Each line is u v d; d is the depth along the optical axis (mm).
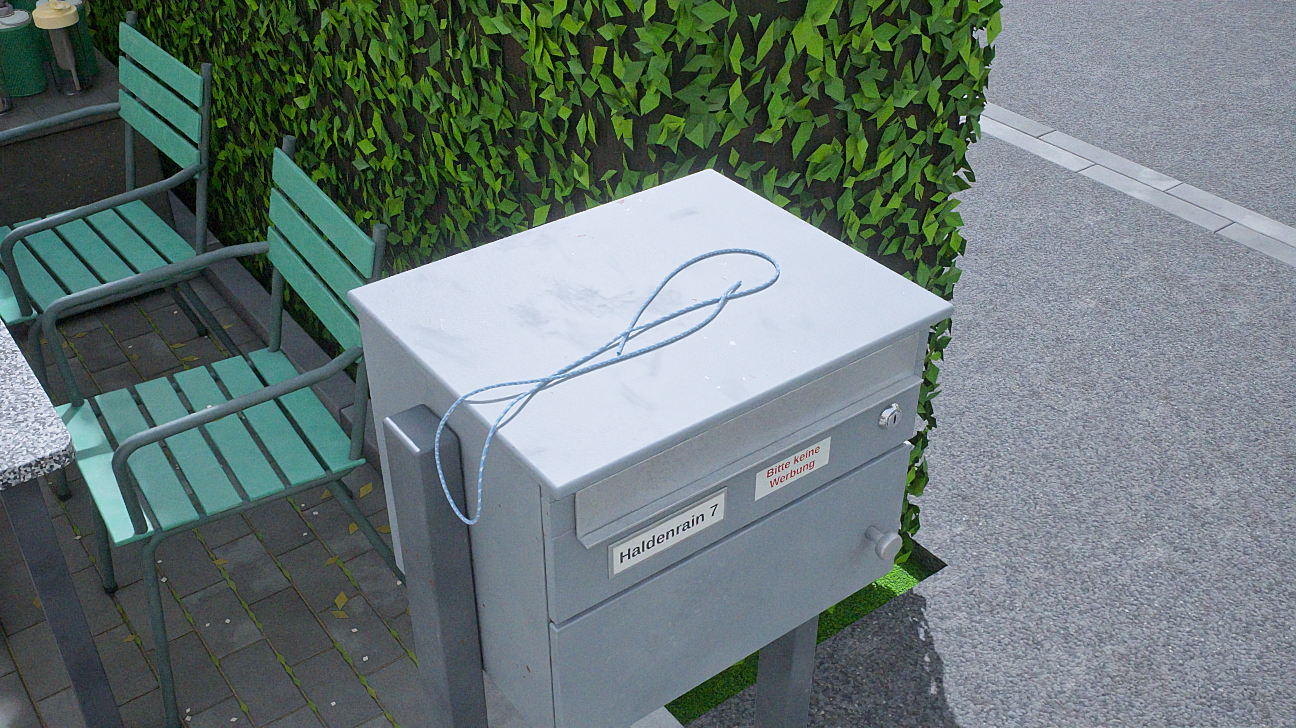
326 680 2363
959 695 2334
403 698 2328
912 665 2393
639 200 1254
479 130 2149
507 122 2037
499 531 1026
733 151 1765
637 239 1189
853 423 1119
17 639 2446
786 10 1715
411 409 1049
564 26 1789
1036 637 2451
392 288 1116
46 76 3309
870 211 2014
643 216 1226
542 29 1871
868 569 1257
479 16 1981
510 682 1132
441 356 1029
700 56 1633
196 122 2608
